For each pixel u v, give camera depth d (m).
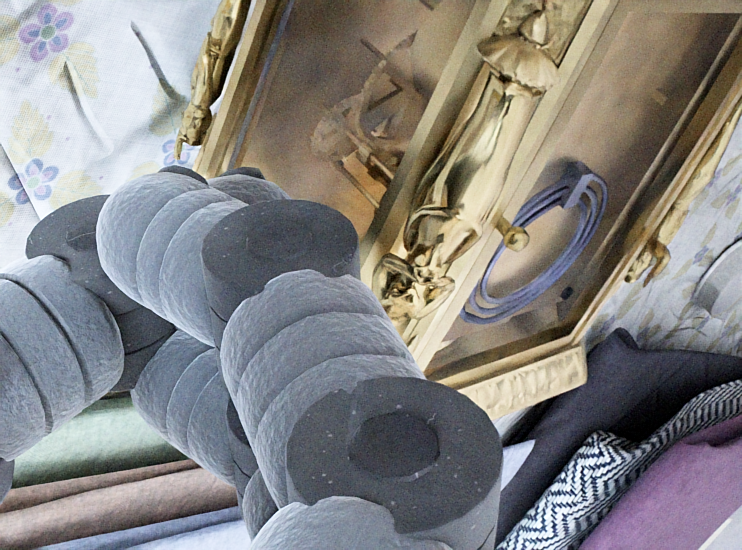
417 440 0.112
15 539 0.262
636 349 0.464
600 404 0.460
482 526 0.108
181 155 0.255
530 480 0.479
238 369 0.137
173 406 0.178
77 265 0.173
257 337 0.134
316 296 0.134
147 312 0.177
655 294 0.480
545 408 0.480
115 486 0.277
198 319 0.153
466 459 0.110
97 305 0.171
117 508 0.278
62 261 0.174
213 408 0.172
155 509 0.289
